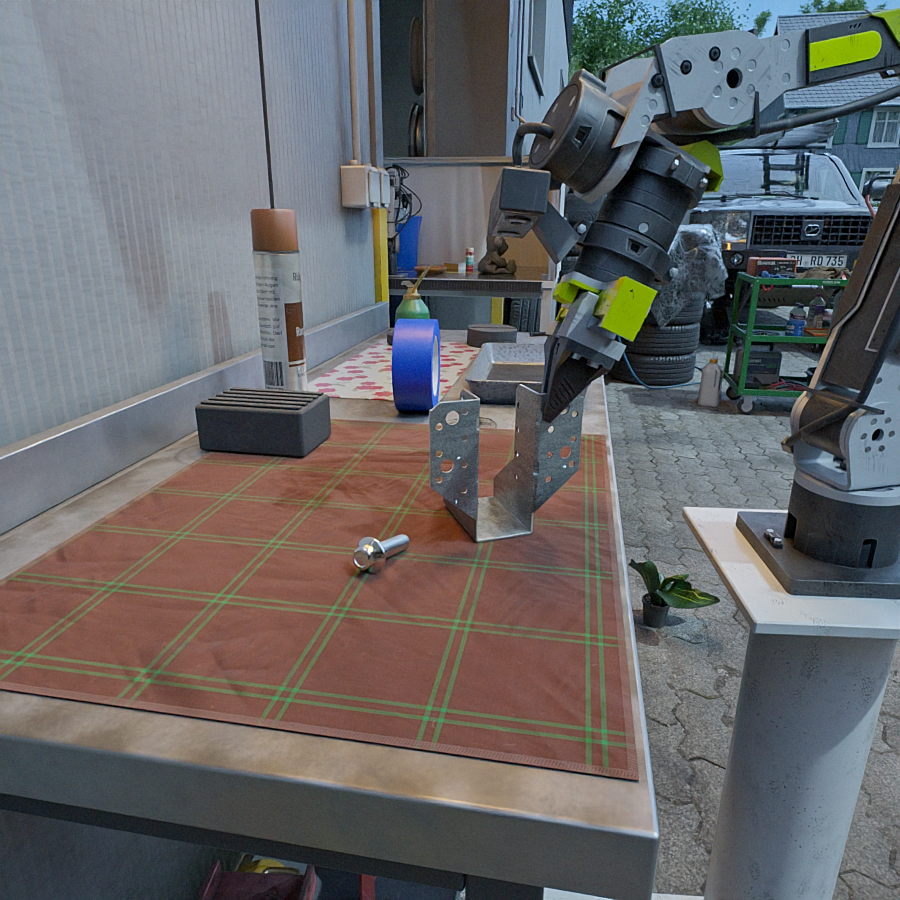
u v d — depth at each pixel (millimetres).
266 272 808
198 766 305
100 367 678
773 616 536
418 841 294
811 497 591
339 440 750
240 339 955
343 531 530
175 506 574
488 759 308
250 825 310
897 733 1504
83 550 497
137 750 312
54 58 595
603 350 446
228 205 901
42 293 598
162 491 606
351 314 1324
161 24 739
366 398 928
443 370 1106
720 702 1596
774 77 438
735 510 734
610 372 4893
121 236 697
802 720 626
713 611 1971
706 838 1245
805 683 615
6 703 341
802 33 434
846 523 573
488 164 3682
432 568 474
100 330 675
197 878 934
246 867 925
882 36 445
